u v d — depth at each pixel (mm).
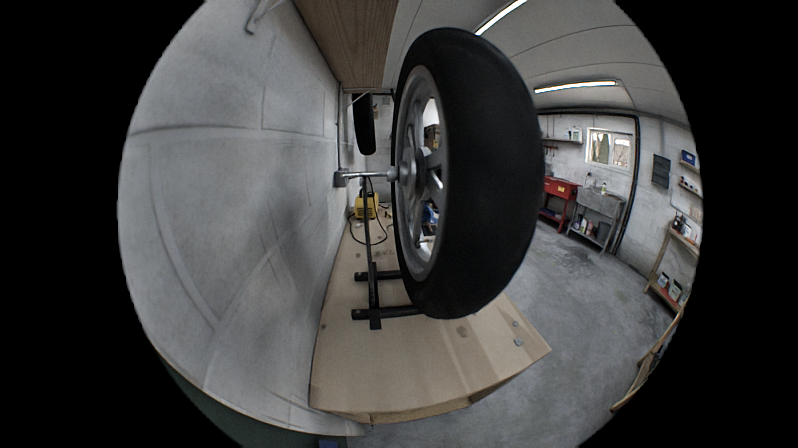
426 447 278
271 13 96
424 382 261
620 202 1278
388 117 3319
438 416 471
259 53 131
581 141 2170
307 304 357
